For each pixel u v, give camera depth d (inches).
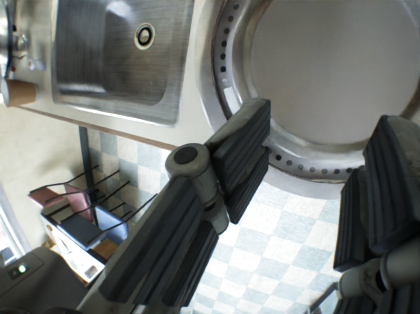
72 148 63.22
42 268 9.57
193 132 12.48
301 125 6.14
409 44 3.95
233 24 5.74
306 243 50.92
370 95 4.99
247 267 62.42
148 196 67.03
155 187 64.03
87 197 54.55
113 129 15.08
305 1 4.70
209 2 5.41
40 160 50.67
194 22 9.92
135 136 14.42
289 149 6.29
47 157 53.18
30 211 49.12
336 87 5.32
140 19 17.27
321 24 4.80
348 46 4.75
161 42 17.47
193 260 2.17
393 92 4.66
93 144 69.27
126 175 67.63
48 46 15.07
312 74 5.46
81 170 70.04
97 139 67.29
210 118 6.88
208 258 2.63
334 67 5.13
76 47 16.83
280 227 52.13
